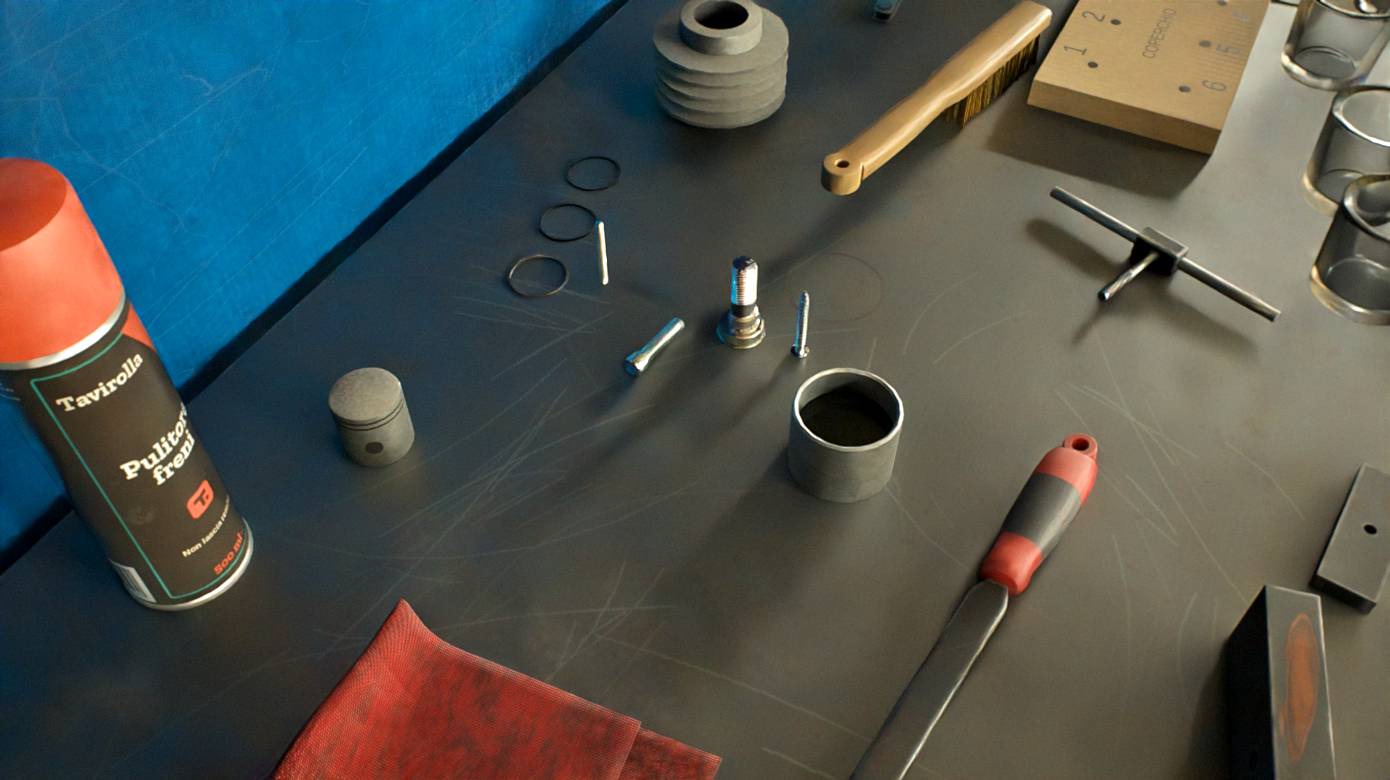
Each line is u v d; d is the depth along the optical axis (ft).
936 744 1.767
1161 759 1.752
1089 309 2.407
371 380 2.081
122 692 1.821
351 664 1.855
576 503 2.069
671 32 2.757
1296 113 2.877
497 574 1.969
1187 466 2.129
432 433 2.177
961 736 1.776
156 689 1.824
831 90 2.939
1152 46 2.948
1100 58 2.910
